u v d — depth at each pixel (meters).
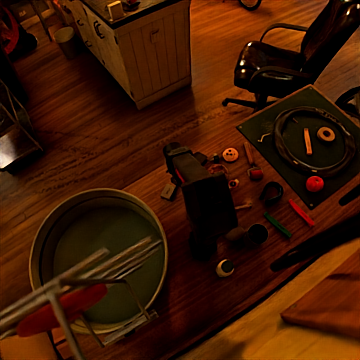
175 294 0.776
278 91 1.500
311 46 1.340
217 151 0.939
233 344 0.465
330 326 0.240
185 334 0.728
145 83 1.980
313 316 0.285
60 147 2.178
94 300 0.341
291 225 0.803
